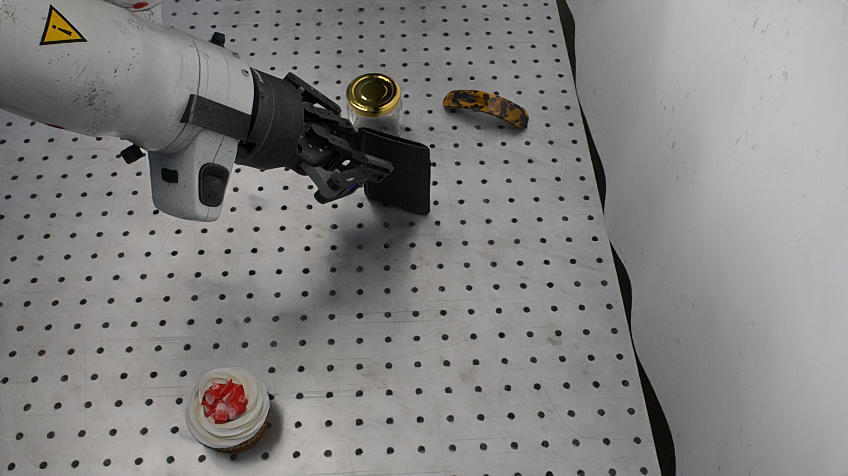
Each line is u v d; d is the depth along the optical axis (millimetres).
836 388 360
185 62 498
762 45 422
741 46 456
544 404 631
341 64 863
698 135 527
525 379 643
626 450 609
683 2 524
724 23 473
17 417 623
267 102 555
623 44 683
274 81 573
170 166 542
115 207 746
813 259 388
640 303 646
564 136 801
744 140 438
